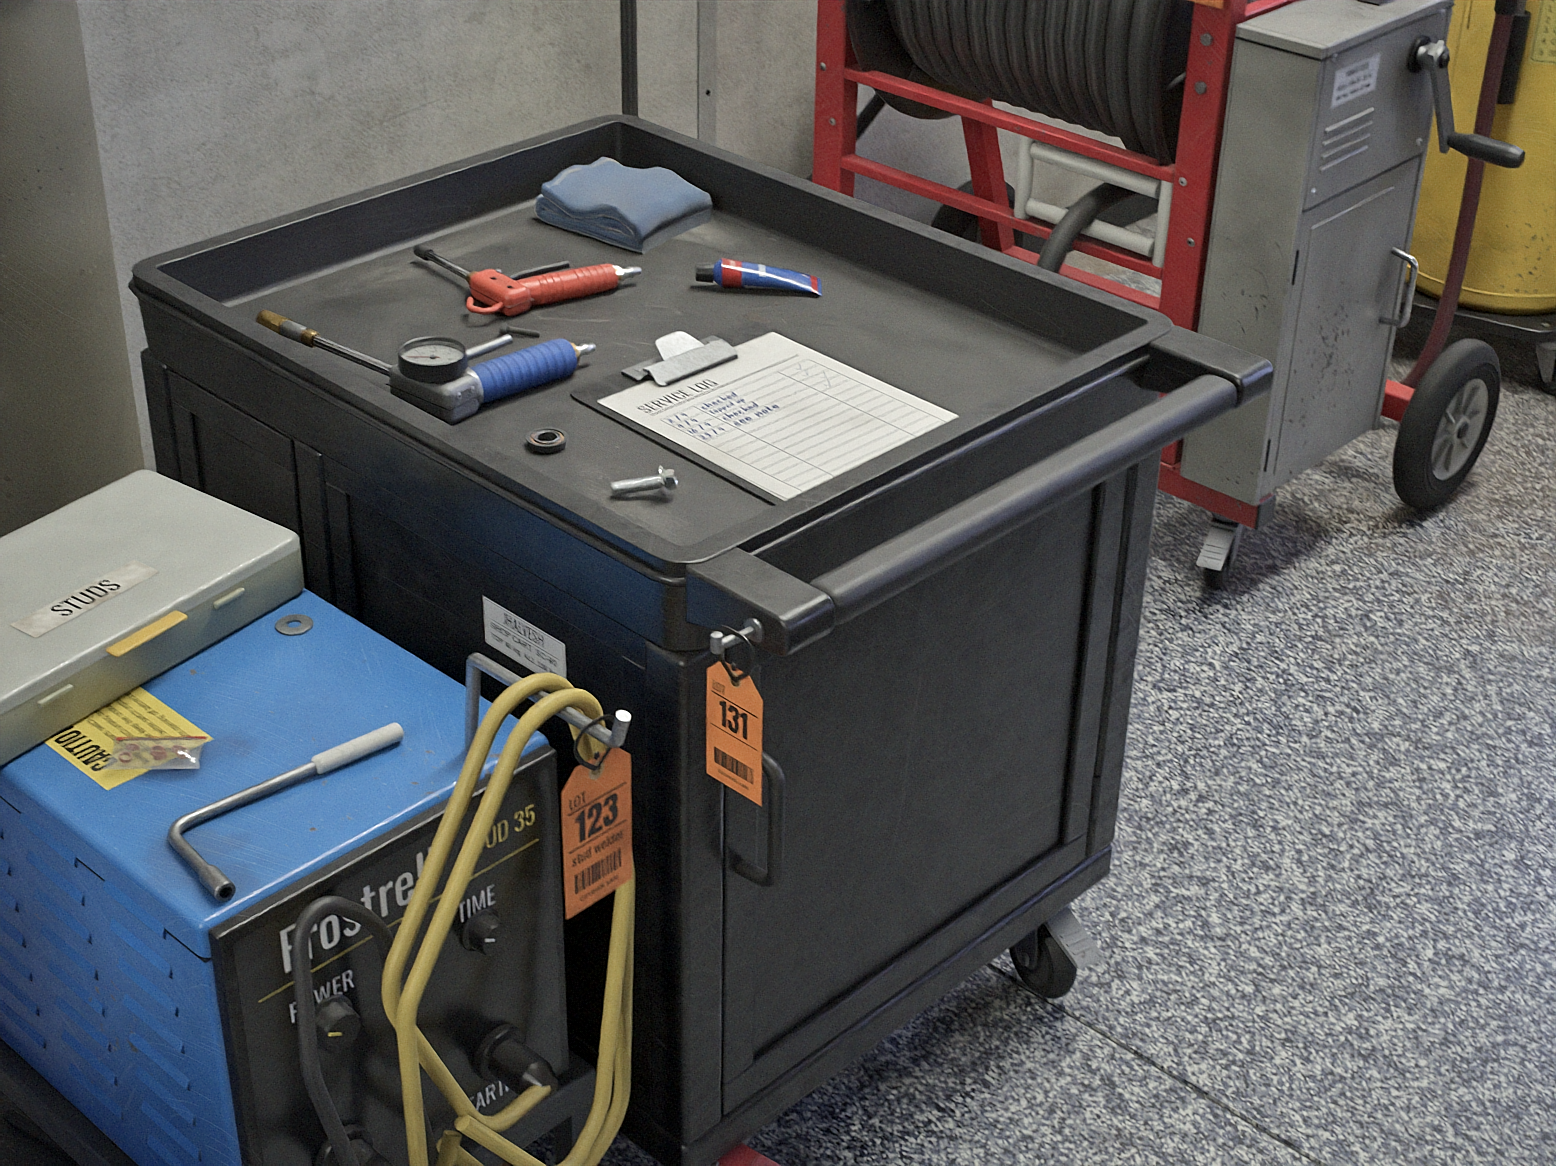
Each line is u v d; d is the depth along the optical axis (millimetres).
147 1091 1659
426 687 1724
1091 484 1760
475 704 1625
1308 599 3004
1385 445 3387
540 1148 2129
